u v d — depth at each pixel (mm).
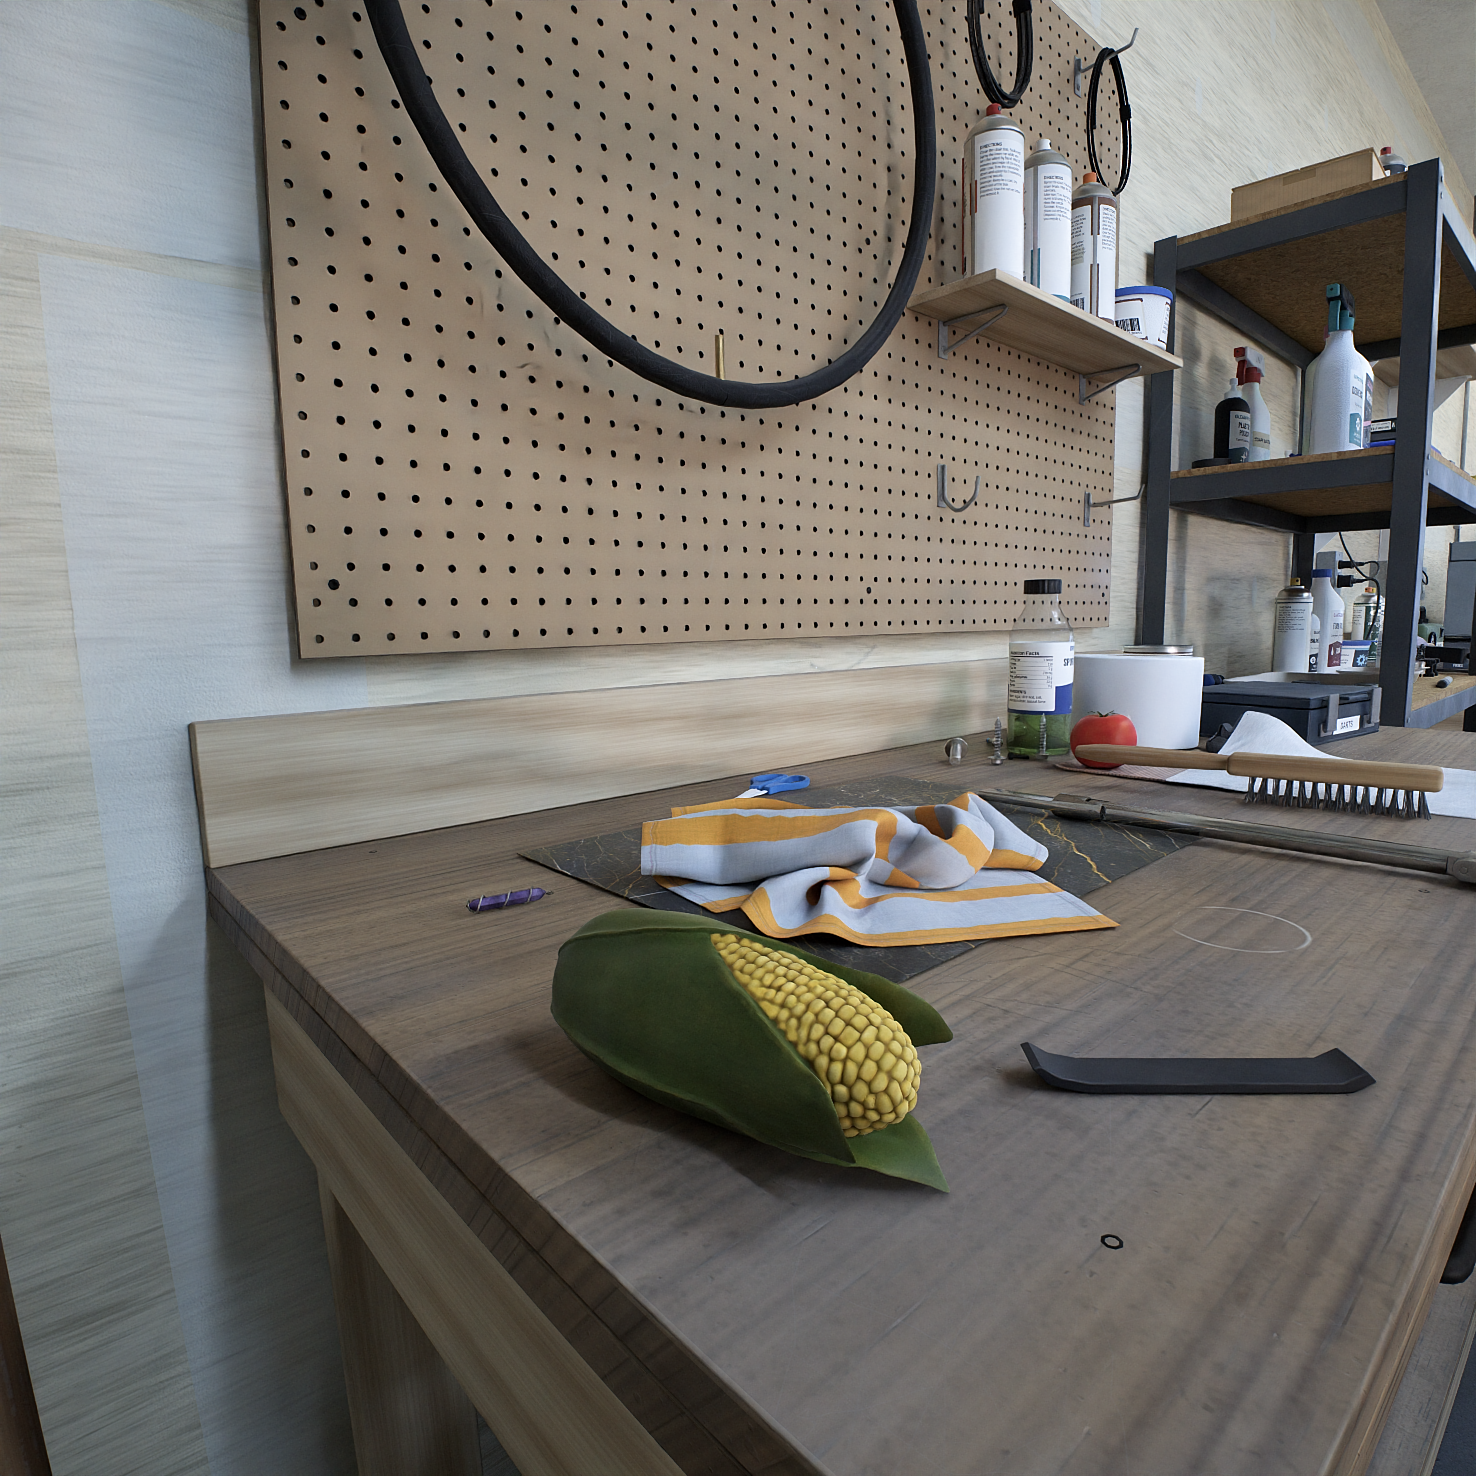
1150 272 1441
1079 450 1287
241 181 557
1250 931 427
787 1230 224
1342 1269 202
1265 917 446
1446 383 2495
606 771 780
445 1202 356
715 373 744
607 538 750
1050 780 835
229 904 531
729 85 788
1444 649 2001
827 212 892
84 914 542
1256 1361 178
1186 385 1577
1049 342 1112
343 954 421
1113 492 1366
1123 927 438
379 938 443
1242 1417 164
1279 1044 313
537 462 699
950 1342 187
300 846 610
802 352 883
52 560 513
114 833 548
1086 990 365
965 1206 232
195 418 556
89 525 523
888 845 509
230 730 573
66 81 488
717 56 775
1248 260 1443
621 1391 213
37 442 502
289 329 567
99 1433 567
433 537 648
